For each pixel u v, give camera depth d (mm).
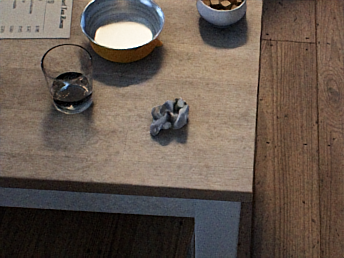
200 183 1280
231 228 1390
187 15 1510
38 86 1363
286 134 2324
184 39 1471
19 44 1416
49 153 1282
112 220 1559
